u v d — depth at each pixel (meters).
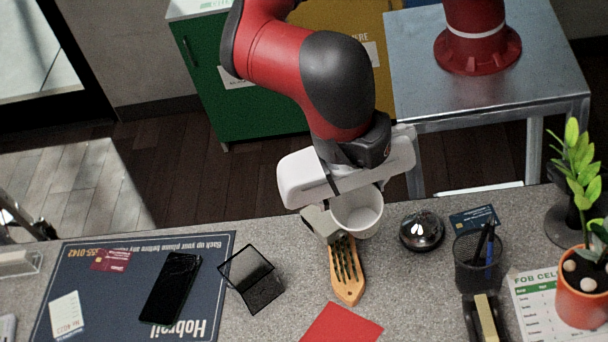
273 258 1.265
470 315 1.056
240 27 0.805
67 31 2.820
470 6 1.405
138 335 1.204
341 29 2.363
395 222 1.261
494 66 1.488
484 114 1.437
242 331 1.169
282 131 2.741
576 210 1.110
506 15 1.623
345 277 1.179
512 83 1.453
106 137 3.122
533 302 1.080
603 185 1.002
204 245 1.320
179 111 3.108
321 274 1.217
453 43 1.508
